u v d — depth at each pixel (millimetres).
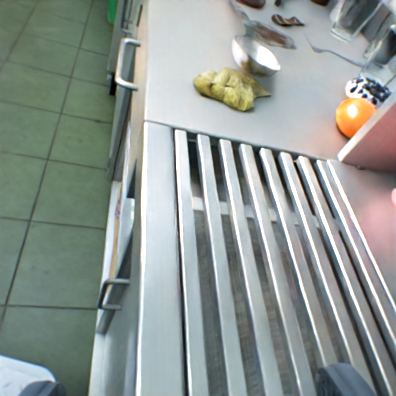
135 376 205
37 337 952
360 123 457
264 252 306
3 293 993
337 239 345
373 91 554
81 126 1534
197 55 491
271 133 426
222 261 279
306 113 493
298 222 355
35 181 1270
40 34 1875
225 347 234
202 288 320
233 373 225
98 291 1092
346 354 268
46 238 1144
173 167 329
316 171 425
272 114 457
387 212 404
